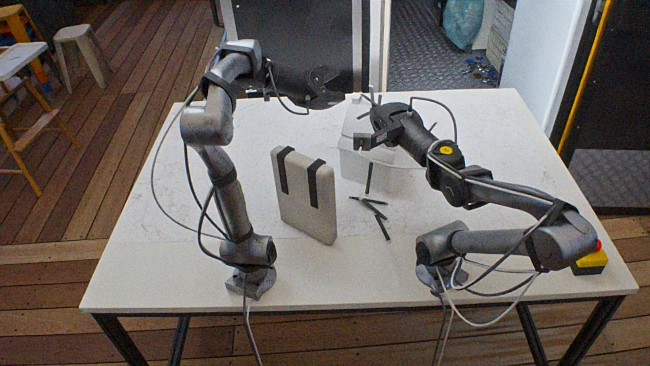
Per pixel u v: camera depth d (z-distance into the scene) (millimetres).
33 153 2875
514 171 1295
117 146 2874
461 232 885
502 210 1178
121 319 1882
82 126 3102
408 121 941
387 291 1007
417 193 1245
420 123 945
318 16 1575
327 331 1801
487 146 1392
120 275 1077
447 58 3581
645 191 2064
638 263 1958
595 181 2052
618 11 1526
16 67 2123
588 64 1719
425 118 1526
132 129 3018
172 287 1043
